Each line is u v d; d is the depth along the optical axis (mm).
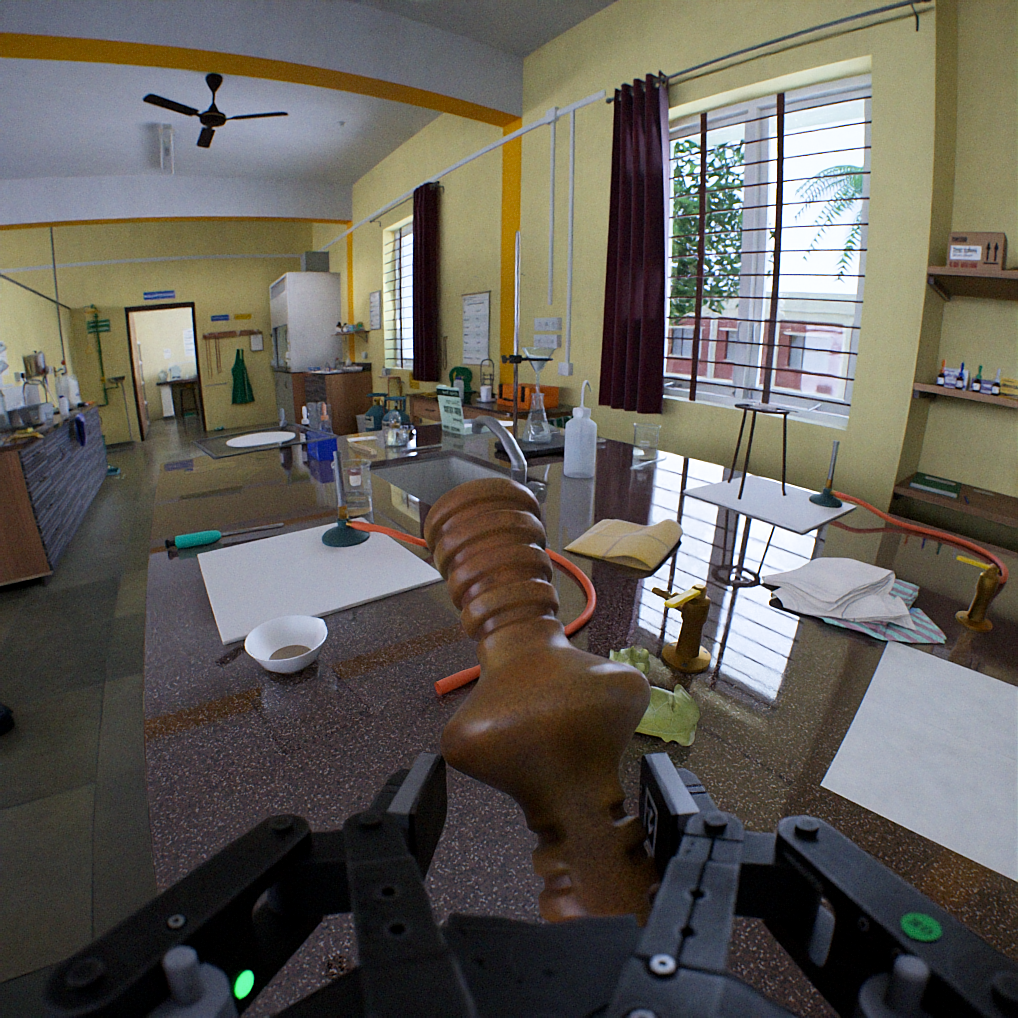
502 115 3067
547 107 2887
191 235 6370
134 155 3735
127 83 2530
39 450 2410
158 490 1085
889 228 1592
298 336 6587
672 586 672
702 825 91
